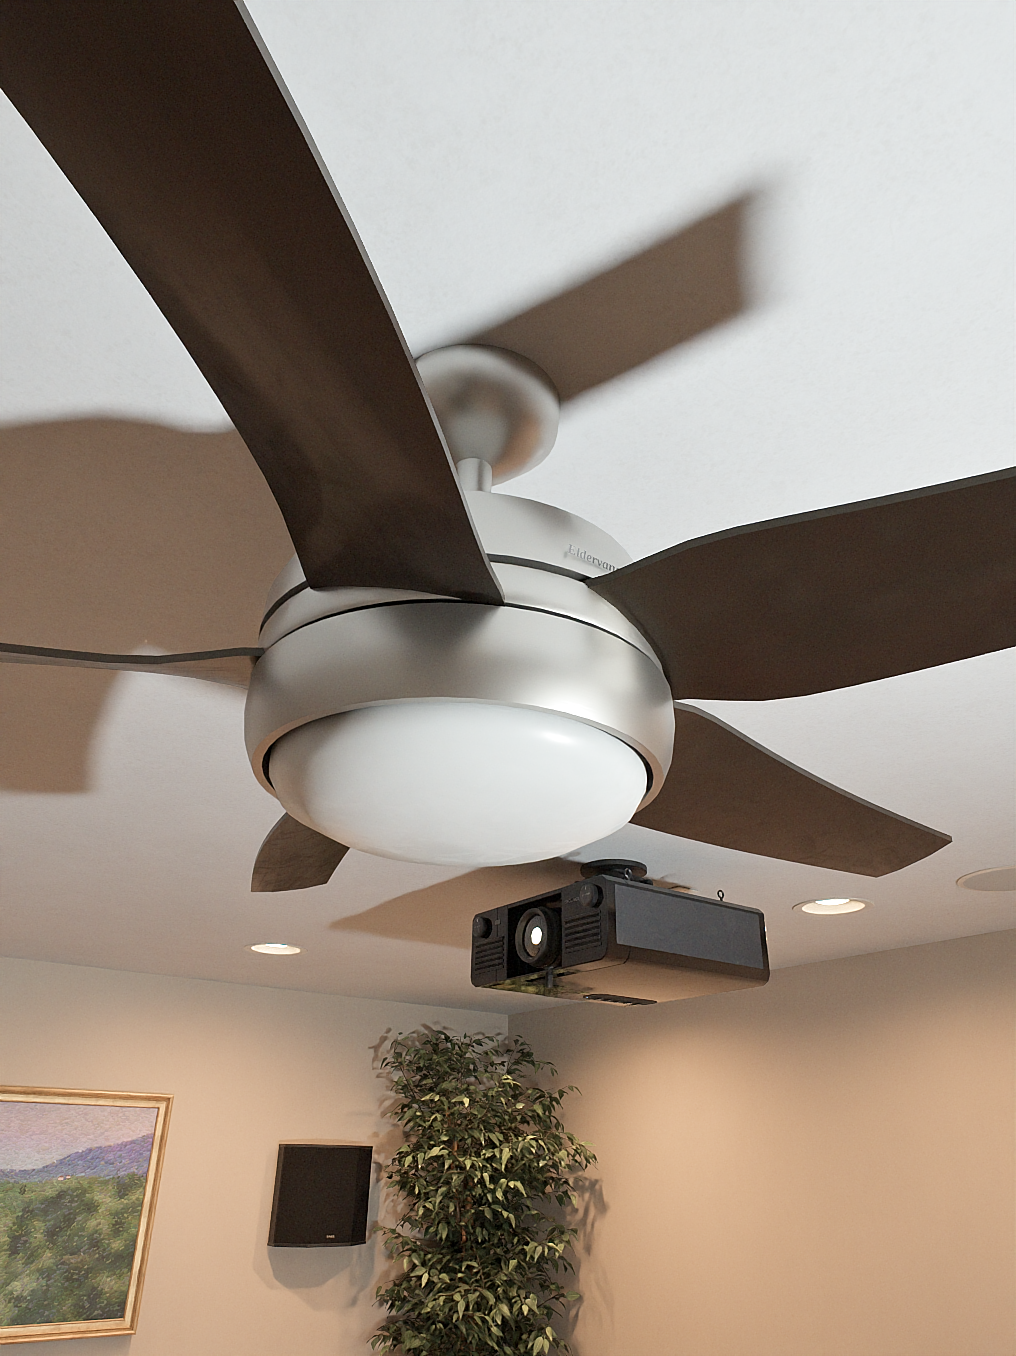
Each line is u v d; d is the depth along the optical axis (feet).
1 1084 10.393
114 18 0.973
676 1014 11.742
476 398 2.585
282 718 2.002
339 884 7.736
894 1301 8.694
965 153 2.088
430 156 2.114
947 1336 8.254
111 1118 10.821
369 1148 12.161
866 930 8.923
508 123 2.044
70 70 1.052
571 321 2.523
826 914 8.363
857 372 2.668
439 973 11.338
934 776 5.400
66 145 1.172
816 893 7.747
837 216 2.231
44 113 1.135
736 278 2.392
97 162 1.177
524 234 2.288
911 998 9.359
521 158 2.115
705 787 2.987
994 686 4.384
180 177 1.146
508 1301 11.342
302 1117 12.133
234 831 6.521
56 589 3.762
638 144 2.082
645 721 2.059
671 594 2.054
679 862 7.017
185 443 2.979
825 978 10.196
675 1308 10.577
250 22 0.952
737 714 4.701
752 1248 10.011
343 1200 11.595
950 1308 8.296
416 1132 12.942
